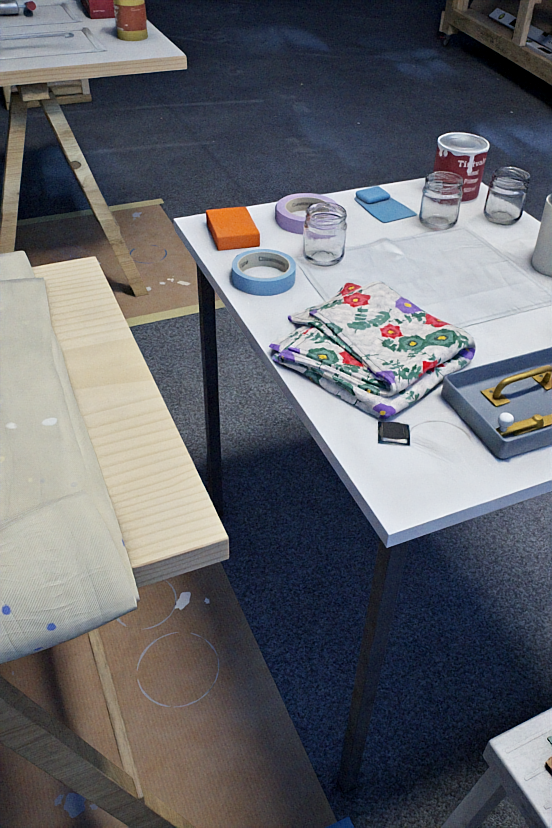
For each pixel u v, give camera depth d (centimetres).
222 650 146.2
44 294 103.7
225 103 390.0
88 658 144.0
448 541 169.1
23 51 193.1
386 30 514.5
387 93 410.6
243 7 552.7
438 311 106.6
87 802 123.9
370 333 96.4
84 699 137.6
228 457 187.7
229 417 199.4
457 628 151.8
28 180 309.8
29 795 124.5
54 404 85.8
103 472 78.8
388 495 79.0
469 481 80.9
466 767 130.3
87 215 286.9
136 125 361.8
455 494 79.4
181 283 250.7
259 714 136.4
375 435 86.2
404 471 81.8
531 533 171.7
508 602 157.0
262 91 406.7
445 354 92.2
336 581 159.7
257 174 321.7
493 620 153.5
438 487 80.1
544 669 145.3
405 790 127.1
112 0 218.8
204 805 124.1
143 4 200.0
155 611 152.5
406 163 336.1
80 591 62.9
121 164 325.4
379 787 127.3
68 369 92.1
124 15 199.2
